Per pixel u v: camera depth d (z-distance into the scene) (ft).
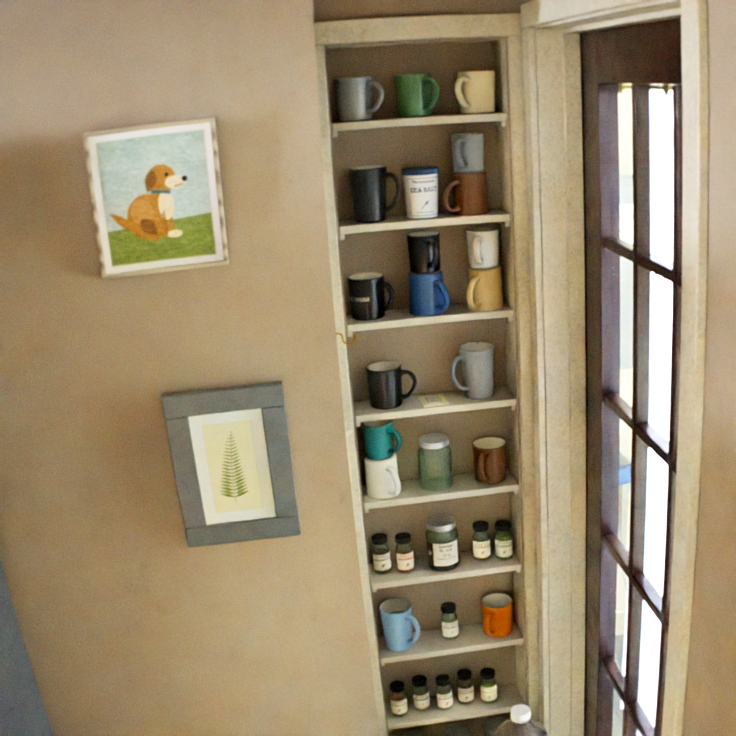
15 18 4.735
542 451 7.259
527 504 7.653
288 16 5.097
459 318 7.043
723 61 3.546
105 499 5.907
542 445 7.241
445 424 7.704
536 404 7.174
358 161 6.808
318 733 6.894
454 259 7.231
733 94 3.514
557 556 7.603
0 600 5.528
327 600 6.505
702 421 4.268
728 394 3.964
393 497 7.502
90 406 5.671
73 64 4.918
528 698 8.378
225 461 5.918
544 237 6.644
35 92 4.923
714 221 3.871
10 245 5.207
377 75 6.604
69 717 6.419
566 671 8.041
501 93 6.663
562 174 6.504
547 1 5.552
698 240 3.947
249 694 6.651
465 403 7.317
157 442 5.850
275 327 5.755
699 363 4.154
